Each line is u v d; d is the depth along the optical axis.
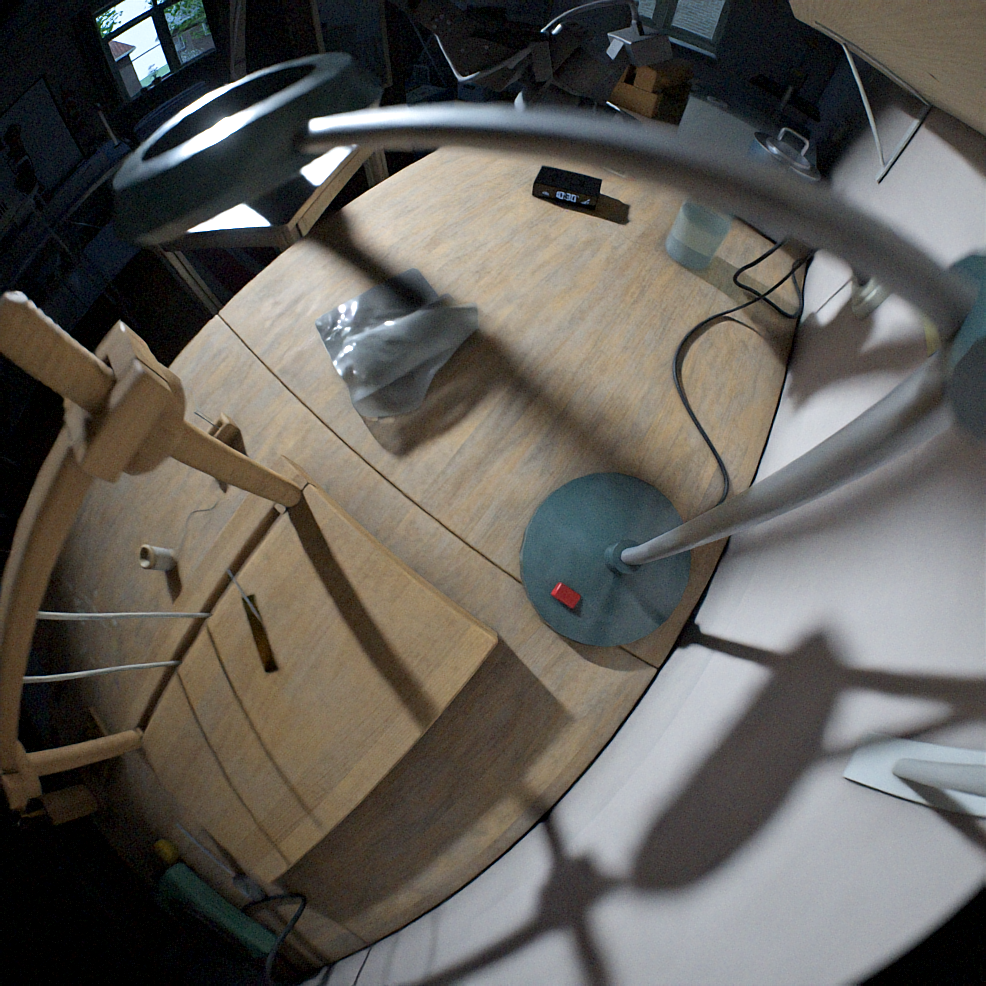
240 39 0.258
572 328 0.433
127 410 0.097
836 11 0.103
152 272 1.519
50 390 1.135
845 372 0.292
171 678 0.229
